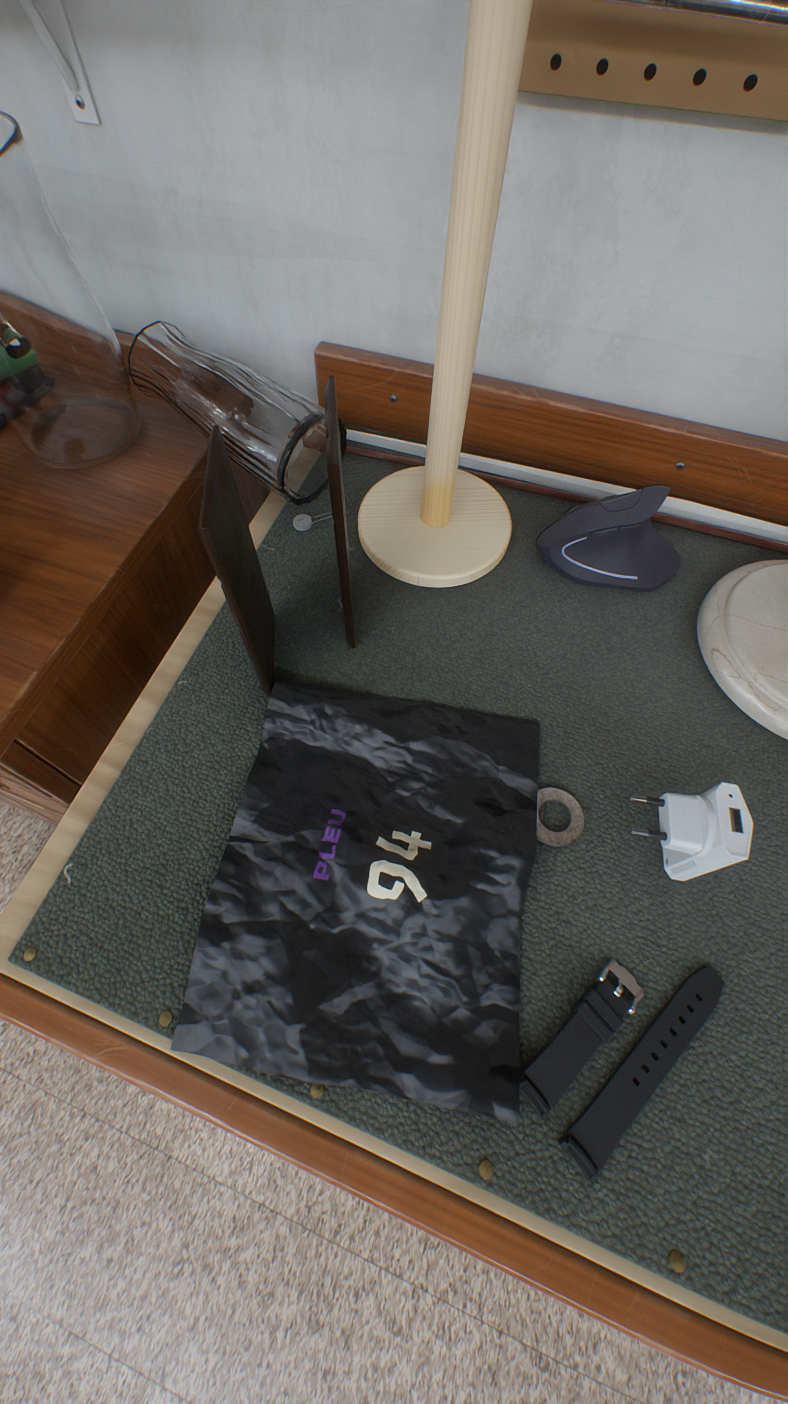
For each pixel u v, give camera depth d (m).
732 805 0.292
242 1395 0.804
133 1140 0.945
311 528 0.478
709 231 0.354
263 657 0.368
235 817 0.347
